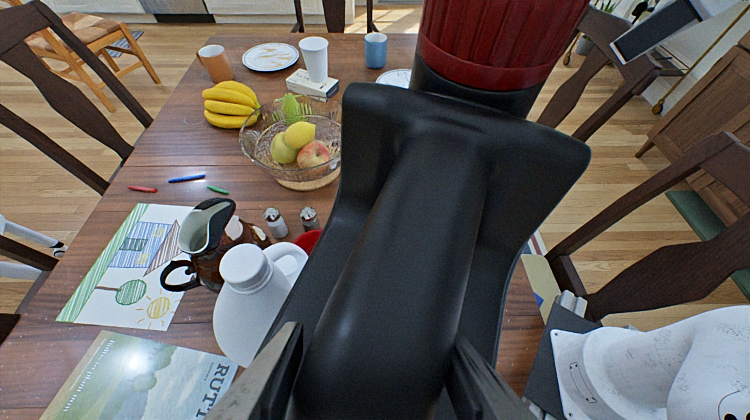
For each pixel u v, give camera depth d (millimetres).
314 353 69
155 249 632
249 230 500
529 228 131
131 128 2027
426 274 74
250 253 282
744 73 1355
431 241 79
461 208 87
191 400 471
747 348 240
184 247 445
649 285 683
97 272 600
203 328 541
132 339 523
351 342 66
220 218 429
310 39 914
